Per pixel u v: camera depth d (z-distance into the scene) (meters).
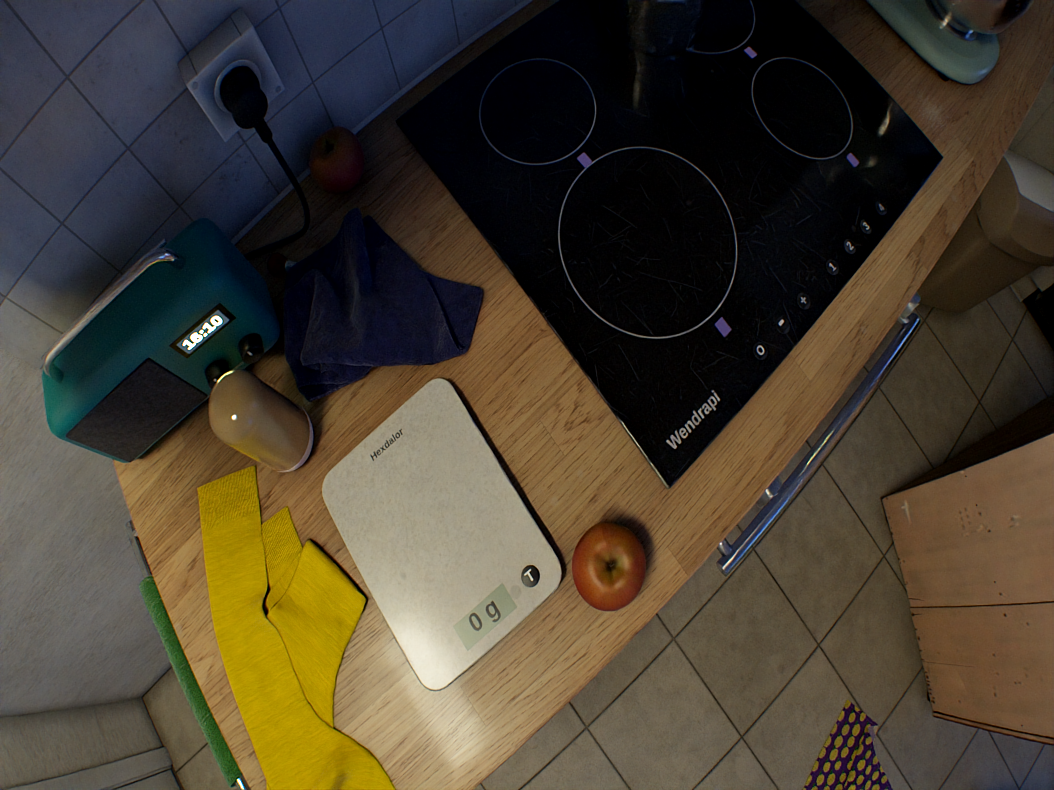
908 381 1.458
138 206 0.500
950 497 1.043
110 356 0.445
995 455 0.900
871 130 0.622
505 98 0.658
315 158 0.587
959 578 1.041
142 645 1.173
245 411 0.442
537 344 0.583
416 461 0.543
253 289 0.531
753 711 1.283
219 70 0.437
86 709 1.127
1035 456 0.765
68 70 0.349
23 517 0.622
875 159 0.611
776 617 1.336
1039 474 0.760
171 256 0.442
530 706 0.498
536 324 0.588
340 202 0.644
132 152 0.455
